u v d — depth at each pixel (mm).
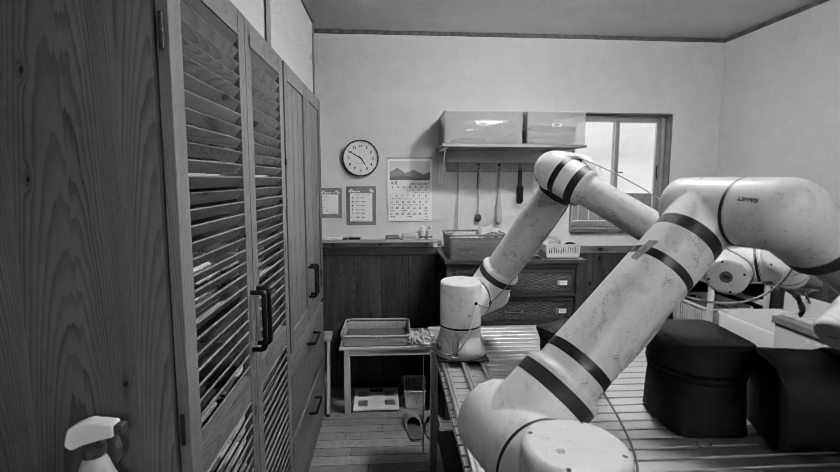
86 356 818
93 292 806
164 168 802
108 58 766
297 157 1904
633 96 3076
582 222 3215
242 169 1174
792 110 2561
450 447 2074
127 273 806
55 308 805
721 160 3116
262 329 1245
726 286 1180
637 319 824
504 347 1894
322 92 2952
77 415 829
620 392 1495
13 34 753
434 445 2192
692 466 1108
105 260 802
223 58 1057
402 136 3013
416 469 2277
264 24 1586
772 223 763
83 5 754
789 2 2428
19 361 812
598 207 1384
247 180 1209
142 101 776
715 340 1245
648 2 2443
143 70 771
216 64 1004
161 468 849
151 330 820
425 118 3009
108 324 814
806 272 824
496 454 746
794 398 1101
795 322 1918
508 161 3073
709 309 2672
